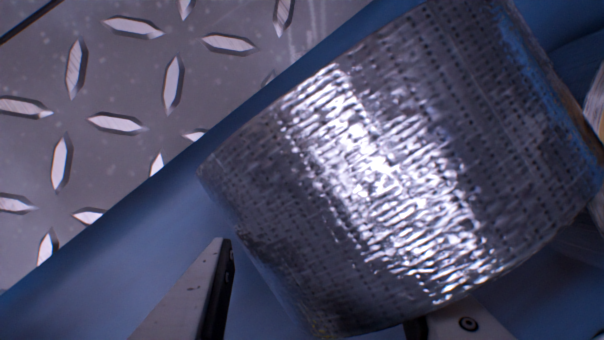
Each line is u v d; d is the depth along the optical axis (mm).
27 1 168
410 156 72
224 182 89
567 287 169
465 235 72
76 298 167
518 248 72
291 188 79
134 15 168
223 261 99
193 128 170
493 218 72
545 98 79
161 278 167
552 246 162
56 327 167
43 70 169
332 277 81
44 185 170
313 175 76
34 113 167
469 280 73
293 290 91
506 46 78
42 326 167
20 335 167
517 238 72
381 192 73
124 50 169
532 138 75
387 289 77
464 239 72
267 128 77
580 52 134
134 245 166
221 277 95
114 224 166
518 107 75
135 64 169
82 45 167
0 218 170
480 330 76
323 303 86
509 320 169
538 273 169
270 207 83
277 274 93
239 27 169
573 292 169
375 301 79
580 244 136
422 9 72
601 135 119
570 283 169
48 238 169
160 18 169
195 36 169
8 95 169
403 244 74
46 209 171
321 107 73
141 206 166
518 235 72
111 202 171
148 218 166
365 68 71
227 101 170
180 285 90
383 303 78
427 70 72
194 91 170
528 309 169
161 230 166
